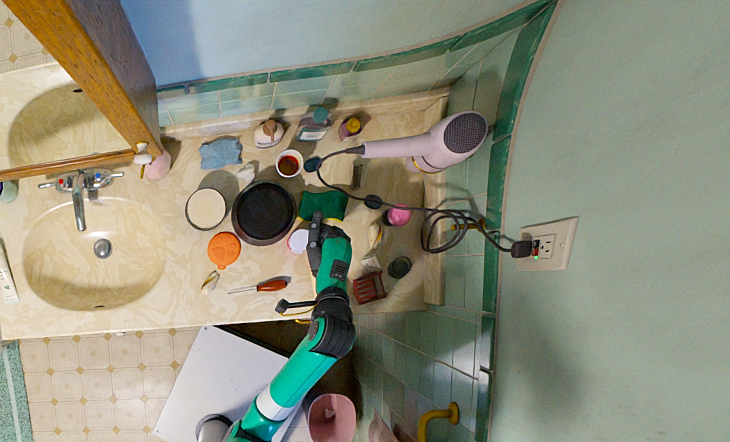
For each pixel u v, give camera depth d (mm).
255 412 1148
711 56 603
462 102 950
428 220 1127
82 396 2383
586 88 700
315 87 955
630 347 611
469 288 967
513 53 815
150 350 2248
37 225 1407
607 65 685
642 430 605
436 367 1168
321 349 945
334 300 958
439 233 1073
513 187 806
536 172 755
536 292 754
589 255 660
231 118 1122
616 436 631
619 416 626
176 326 1360
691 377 567
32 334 1470
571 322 685
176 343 2212
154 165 1178
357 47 792
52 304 1439
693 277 568
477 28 786
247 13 661
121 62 586
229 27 700
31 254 1459
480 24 785
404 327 1392
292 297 1274
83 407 2395
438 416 1072
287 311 1284
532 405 776
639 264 607
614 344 627
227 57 809
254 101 1026
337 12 676
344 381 2079
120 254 1489
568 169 701
